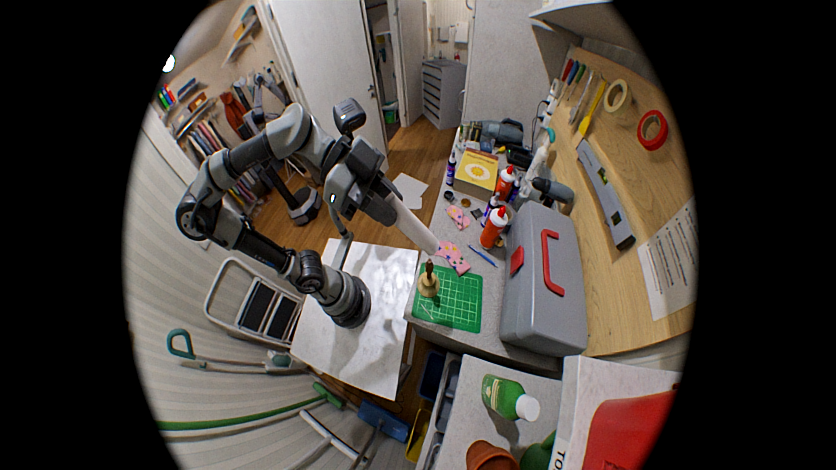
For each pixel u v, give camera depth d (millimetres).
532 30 398
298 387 861
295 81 788
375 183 233
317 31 681
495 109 809
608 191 243
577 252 339
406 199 1965
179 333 249
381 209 219
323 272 367
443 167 2205
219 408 293
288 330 1310
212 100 1064
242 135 934
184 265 416
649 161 113
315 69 838
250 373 626
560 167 514
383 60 2432
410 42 1876
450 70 1966
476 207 655
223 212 156
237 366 580
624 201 202
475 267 536
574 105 384
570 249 346
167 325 272
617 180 222
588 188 344
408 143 2599
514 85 654
